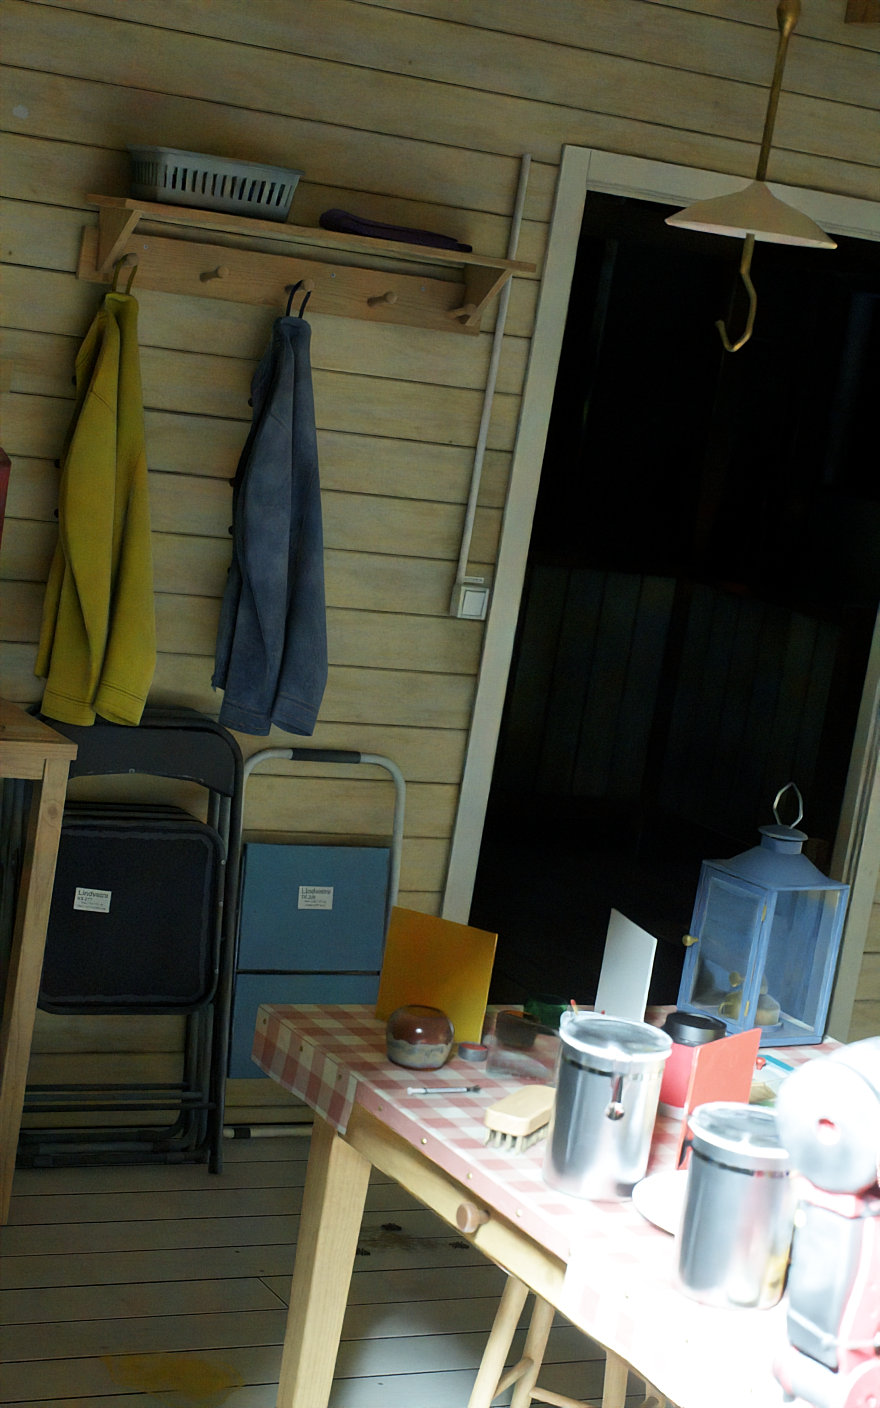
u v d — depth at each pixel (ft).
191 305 16.394
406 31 16.672
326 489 17.109
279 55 16.315
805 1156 6.640
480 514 17.647
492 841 28.147
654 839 28.431
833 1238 6.657
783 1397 6.898
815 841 21.038
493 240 17.263
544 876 26.820
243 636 16.318
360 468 17.166
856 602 26.963
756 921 12.230
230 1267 15.268
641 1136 9.901
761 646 26.862
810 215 18.300
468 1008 11.663
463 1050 11.466
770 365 33.498
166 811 16.761
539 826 29.333
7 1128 15.245
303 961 17.410
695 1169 9.042
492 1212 10.320
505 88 17.073
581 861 27.820
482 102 17.017
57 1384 13.383
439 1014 11.272
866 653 25.562
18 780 16.224
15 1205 15.719
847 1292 6.660
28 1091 16.519
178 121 16.107
